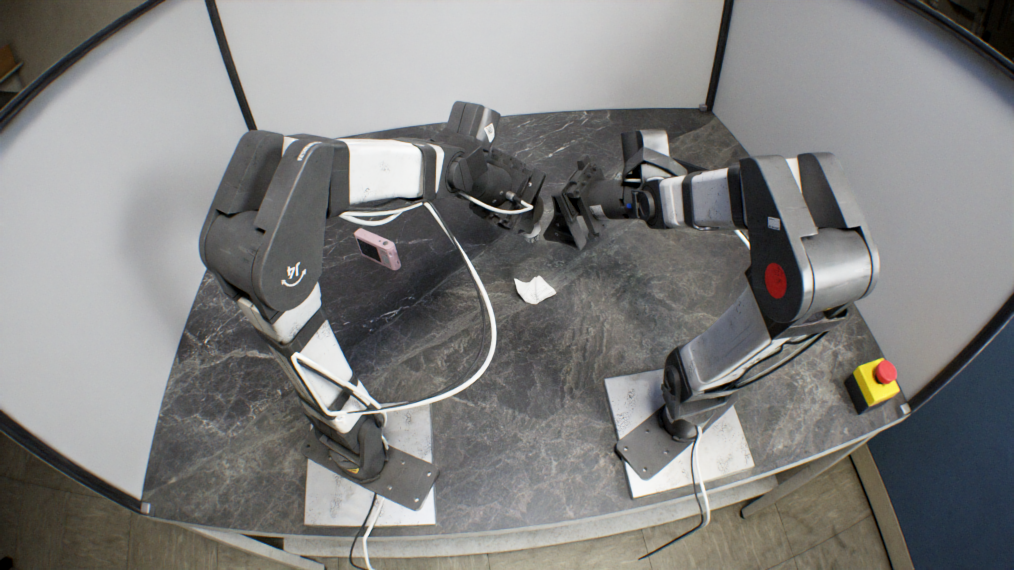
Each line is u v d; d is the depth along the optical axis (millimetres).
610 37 1061
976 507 624
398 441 600
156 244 681
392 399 660
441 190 493
